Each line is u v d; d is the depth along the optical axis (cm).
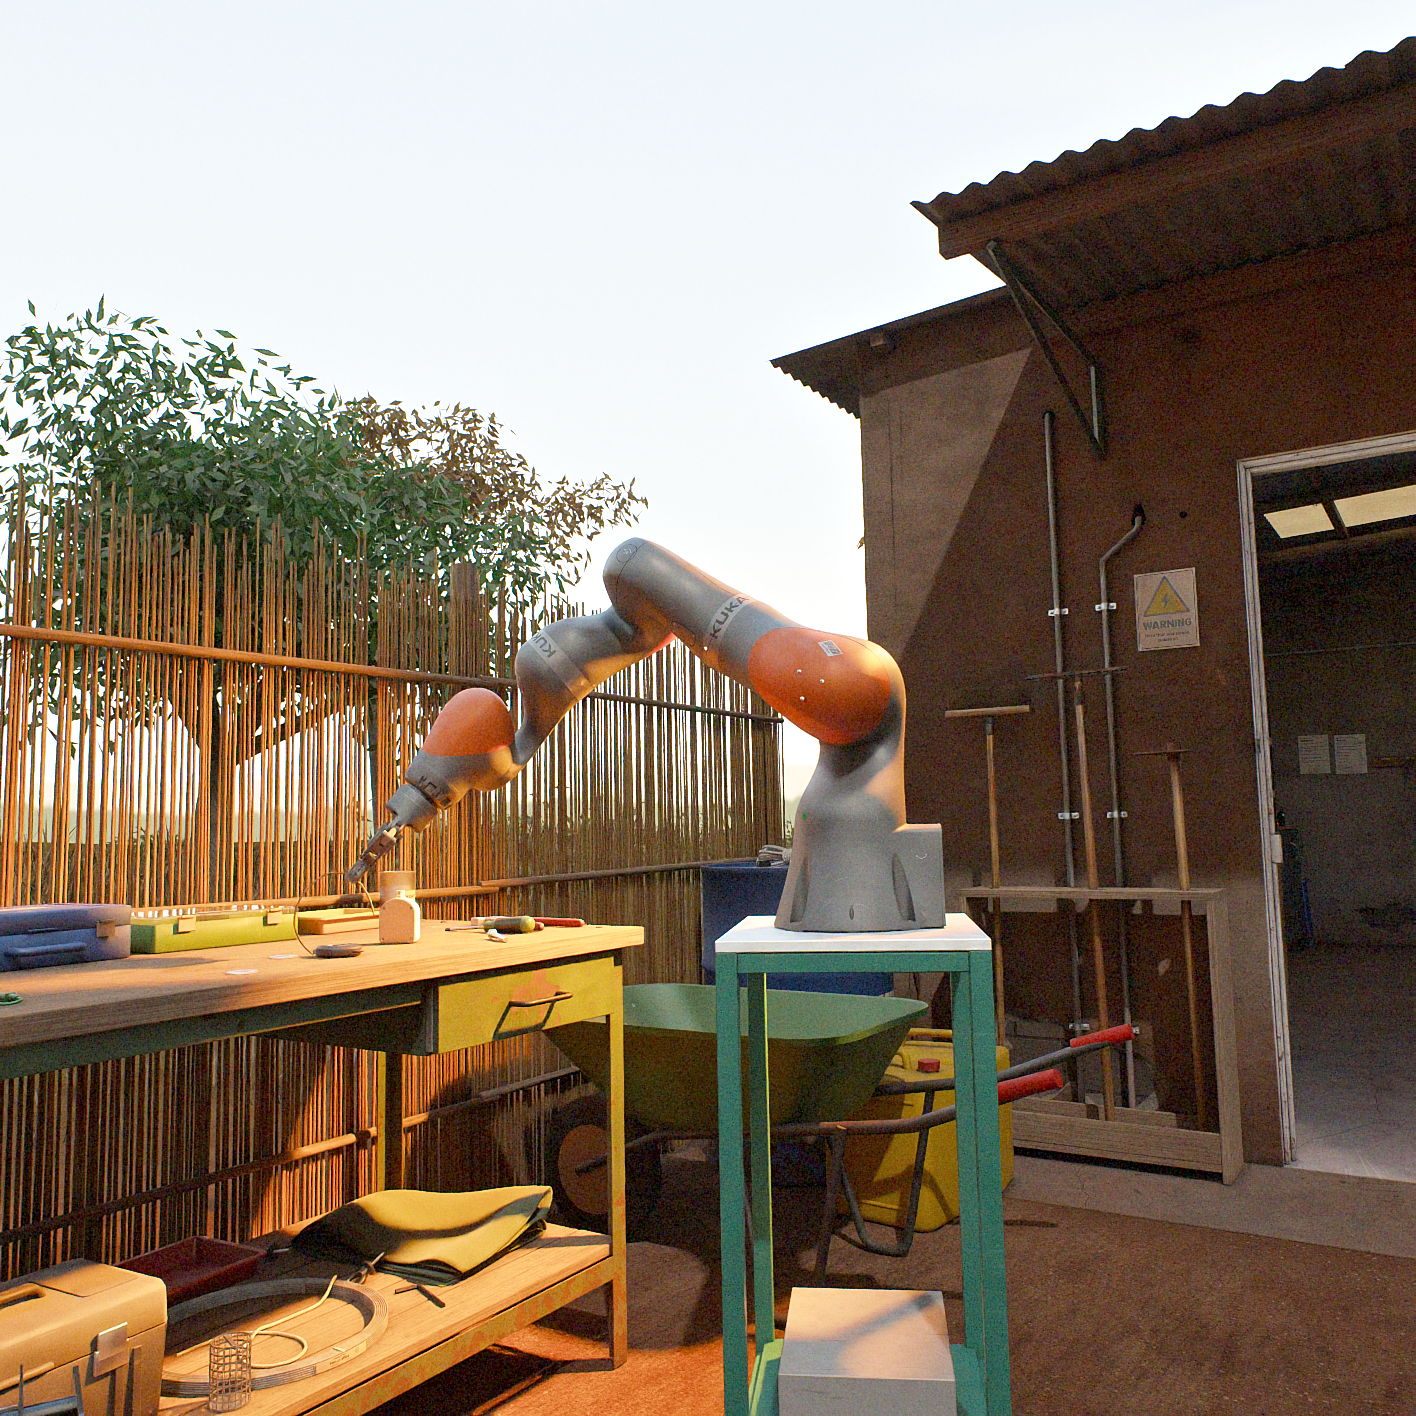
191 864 231.8
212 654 235.9
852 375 455.1
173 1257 213.2
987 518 397.0
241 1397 160.9
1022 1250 275.1
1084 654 376.3
